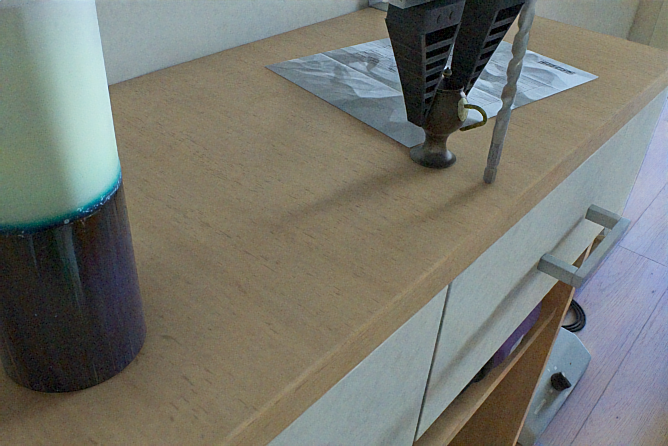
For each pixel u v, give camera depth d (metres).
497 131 0.352
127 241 0.223
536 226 0.430
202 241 0.310
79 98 0.178
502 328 0.481
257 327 0.263
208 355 0.248
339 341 0.259
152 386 0.234
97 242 0.204
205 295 0.277
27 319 0.206
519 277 0.454
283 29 0.583
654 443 1.244
